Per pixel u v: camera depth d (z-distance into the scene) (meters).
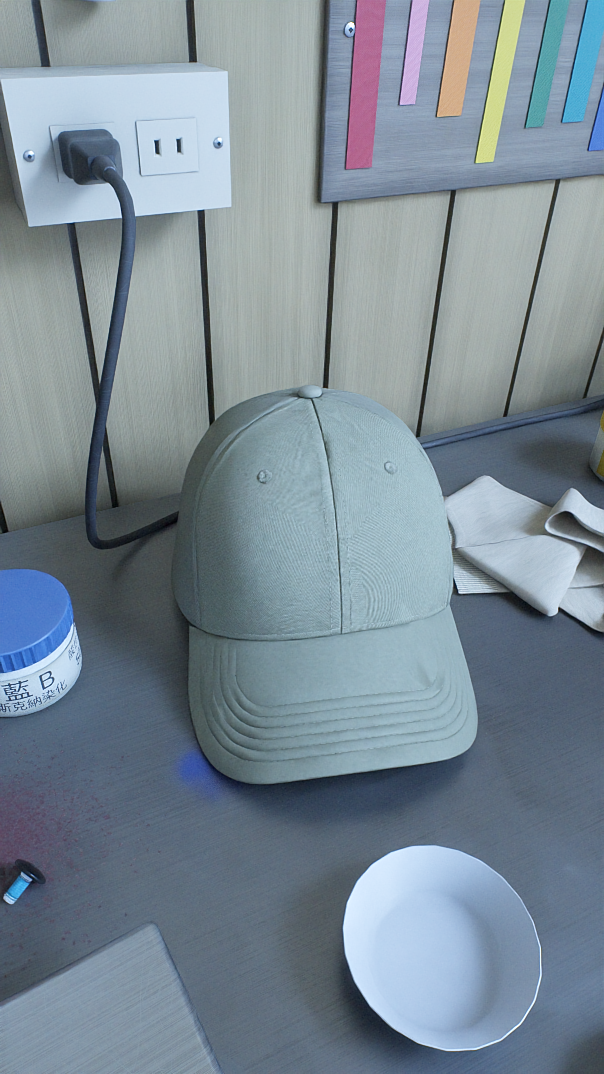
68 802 0.377
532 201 0.597
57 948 0.323
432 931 0.331
